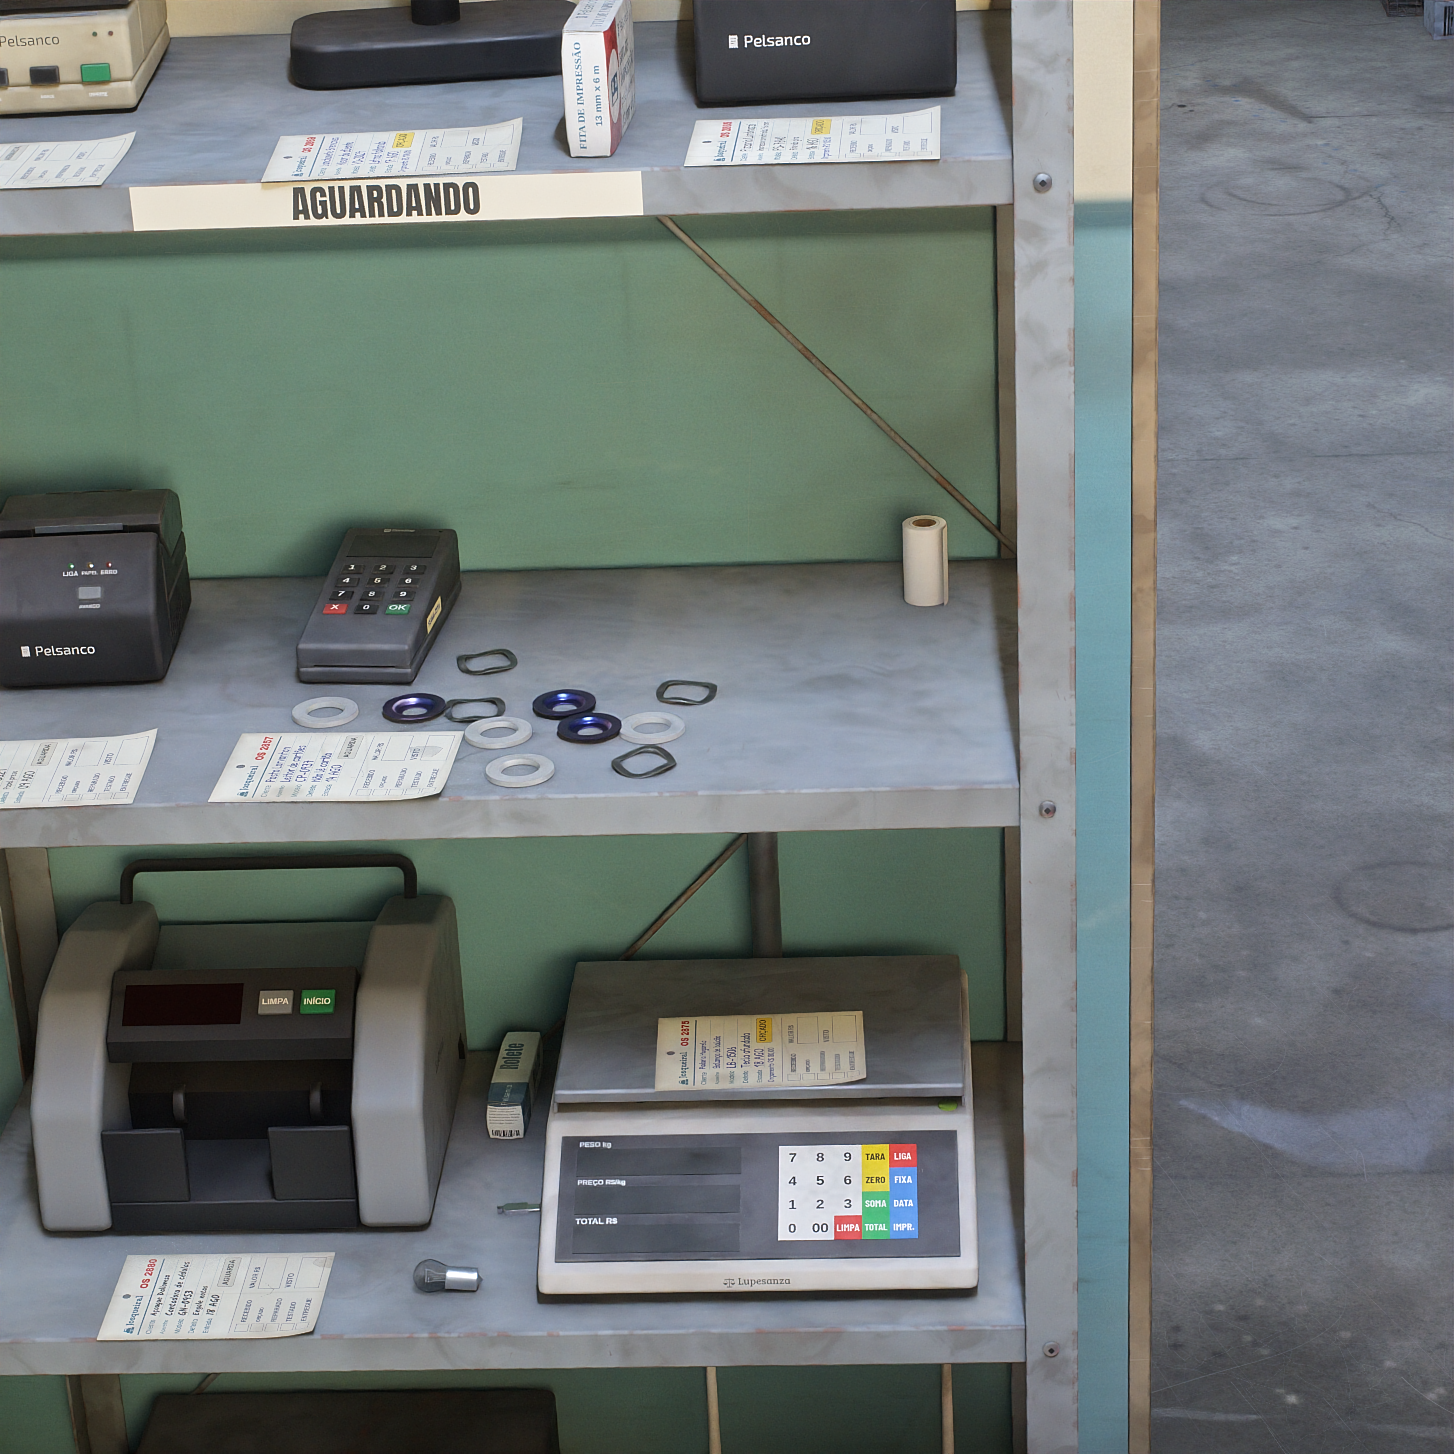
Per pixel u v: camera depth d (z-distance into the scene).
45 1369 2.357
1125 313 2.443
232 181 2.014
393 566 2.415
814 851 2.624
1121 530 2.509
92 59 2.159
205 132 2.123
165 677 2.369
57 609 2.330
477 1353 2.337
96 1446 2.860
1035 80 1.966
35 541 2.348
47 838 2.192
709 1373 2.714
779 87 2.113
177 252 2.453
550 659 2.369
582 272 2.447
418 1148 2.424
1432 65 7.595
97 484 2.527
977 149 2.005
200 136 2.114
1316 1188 3.388
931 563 2.415
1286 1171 3.419
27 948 2.673
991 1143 2.529
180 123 2.147
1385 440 5.371
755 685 2.312
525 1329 2.334
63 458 2.520
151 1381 2.845
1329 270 6.213
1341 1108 3.526
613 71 2.023
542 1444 2.738
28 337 2.483
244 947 2.610
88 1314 2.374
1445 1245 3.285
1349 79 7.511
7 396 2.502
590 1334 2.328
